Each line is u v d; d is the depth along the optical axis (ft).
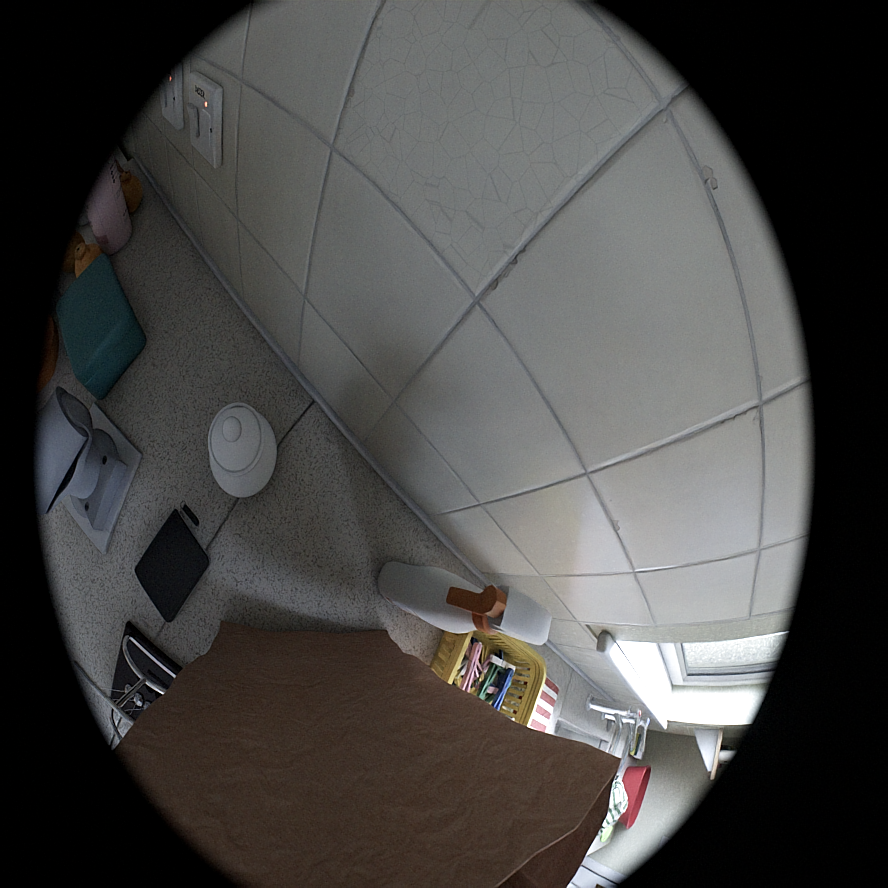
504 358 0.597
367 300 0.717
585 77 0.177
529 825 0.183
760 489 0.290
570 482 0.704
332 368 1.052
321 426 1.281
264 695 0.448
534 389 0.599
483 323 0.571
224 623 0.824
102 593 0.517
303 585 1.070
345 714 0.464
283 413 1.191
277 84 0.348
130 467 0.704
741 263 0.170
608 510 0.671
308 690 0.541
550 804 0.209
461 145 0.347
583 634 1.330
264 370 1.177
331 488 1.242
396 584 1.055
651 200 0.234
